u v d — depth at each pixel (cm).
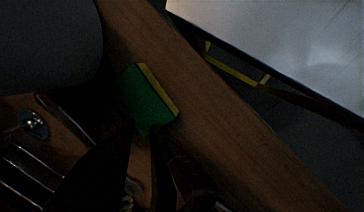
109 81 15.8
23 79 9.5
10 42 7.7
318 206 16.5
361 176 102.0
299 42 12.9
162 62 13.7
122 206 22.9
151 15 12.2
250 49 14.0
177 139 17.0
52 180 24.5
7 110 21.9
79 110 18.6
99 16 13.2
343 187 108.6
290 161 15.0
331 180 108.4
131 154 19.8
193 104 14.7
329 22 12.0
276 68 14.2
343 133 92.9
